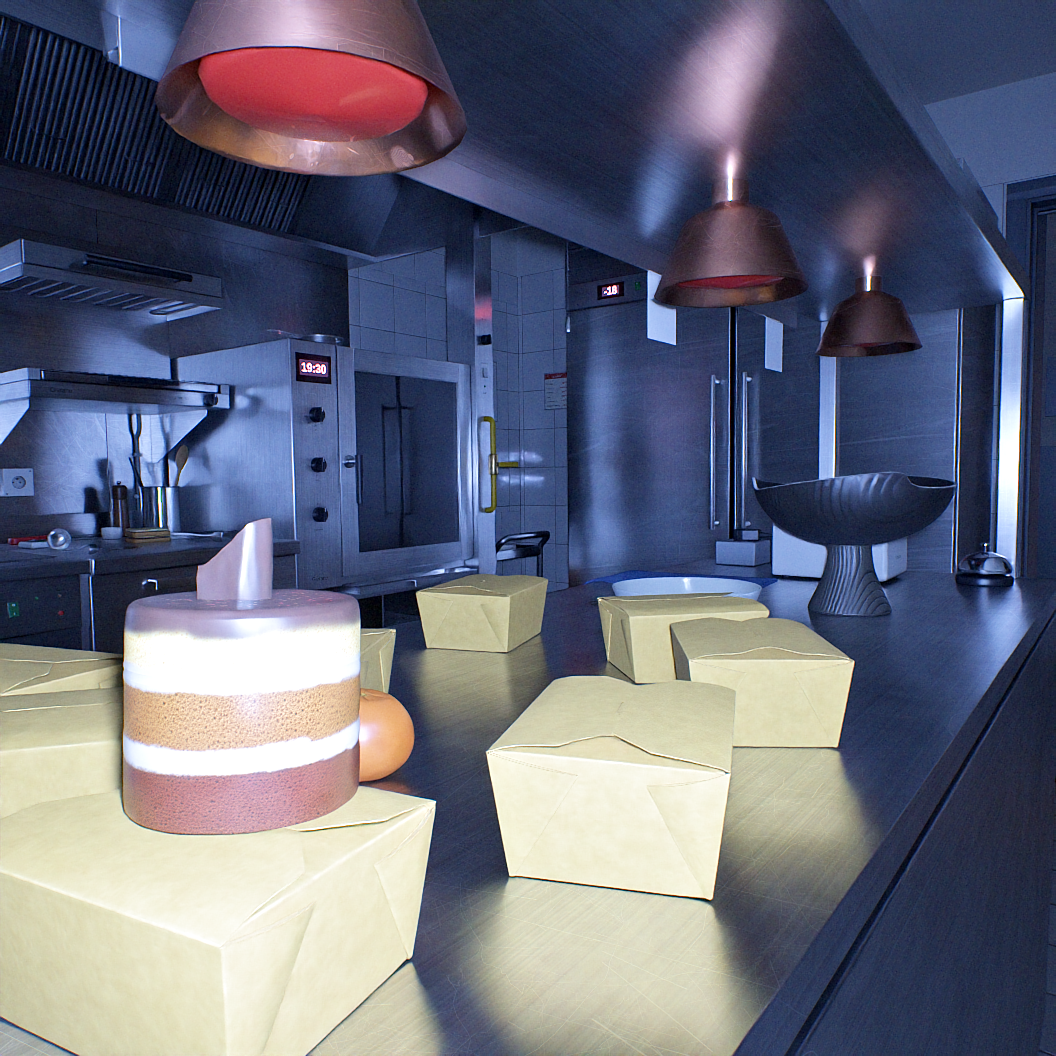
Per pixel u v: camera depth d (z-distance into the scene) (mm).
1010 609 1074
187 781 270
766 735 553
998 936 816
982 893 711
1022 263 2944
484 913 350
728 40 521
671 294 840
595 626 996
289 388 2370
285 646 277
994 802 752
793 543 1396
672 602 754
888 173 761
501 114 626
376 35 343
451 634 873
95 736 394
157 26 495
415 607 3175
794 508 1014
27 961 267
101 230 2614
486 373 3020
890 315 1133
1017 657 858
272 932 236
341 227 3134
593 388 3202
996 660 793
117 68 2277
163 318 2702
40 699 450
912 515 973
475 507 3025
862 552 1055
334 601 302
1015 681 866
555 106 613
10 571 1768
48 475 2513
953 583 1322
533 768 365
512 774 368
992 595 1193
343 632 296
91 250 2509
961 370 2466
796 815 445
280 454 2415
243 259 3028
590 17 493
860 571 1052
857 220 905
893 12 2472
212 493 2646
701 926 337
